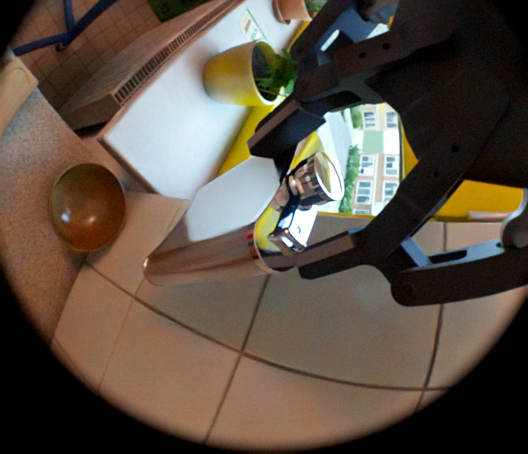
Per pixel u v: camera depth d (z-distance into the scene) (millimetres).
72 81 960
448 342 124
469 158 54
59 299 263
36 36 725
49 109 268
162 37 746
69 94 955
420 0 68
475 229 170
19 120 226
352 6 91
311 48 102
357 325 163
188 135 416
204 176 454
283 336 176
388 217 74
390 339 146
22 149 233
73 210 299
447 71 63
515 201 218
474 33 55
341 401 126
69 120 698
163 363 183
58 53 861
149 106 340
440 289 58
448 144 58
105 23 1067
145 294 244
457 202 257
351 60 82
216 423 133
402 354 135
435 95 66
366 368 138
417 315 150
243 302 208
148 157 343
